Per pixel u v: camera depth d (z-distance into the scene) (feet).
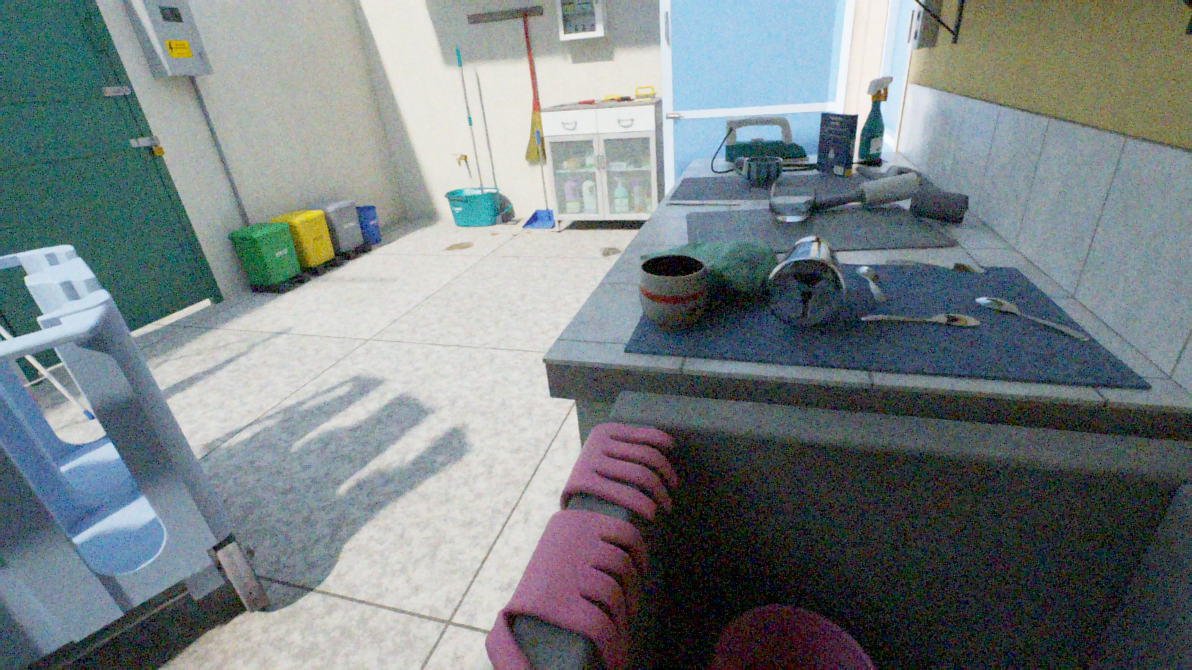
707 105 10.762
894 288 2.472
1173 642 1.408
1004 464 1.548
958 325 2.090
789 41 9.872
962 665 1.932
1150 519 1.498
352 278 11.461
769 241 3.236
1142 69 1.976
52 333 2.763
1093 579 1.631
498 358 7.705
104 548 3.712
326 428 6.459
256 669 3.813
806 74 10.025
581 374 2.151
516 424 6.222
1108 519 1.533
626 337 2.274
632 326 2.364
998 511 1.618
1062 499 1.544
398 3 13.392
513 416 6.372
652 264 2.329
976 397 1.753
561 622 1.163
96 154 8.675
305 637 4.006
